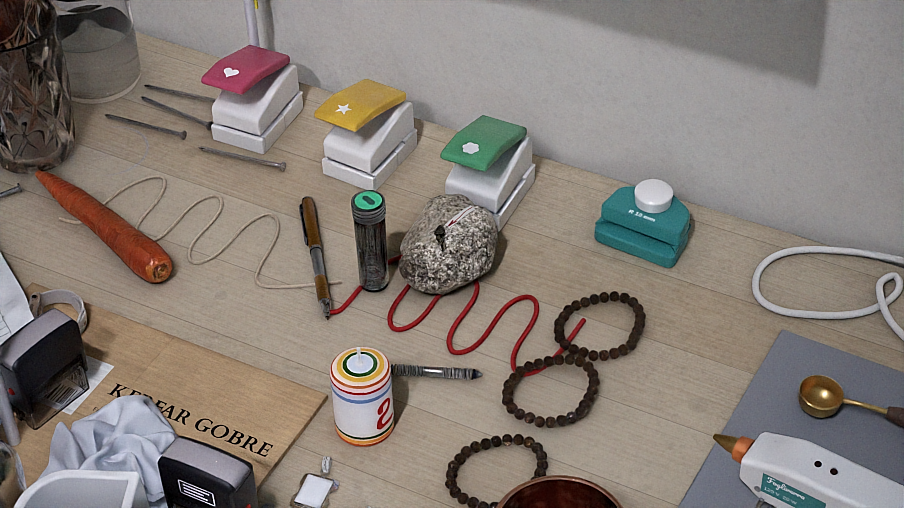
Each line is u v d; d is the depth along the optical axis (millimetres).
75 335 1134
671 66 1253
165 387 1173
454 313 1226
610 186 1324
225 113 1351
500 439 1130
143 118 1399
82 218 1292
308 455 1132
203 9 1453
